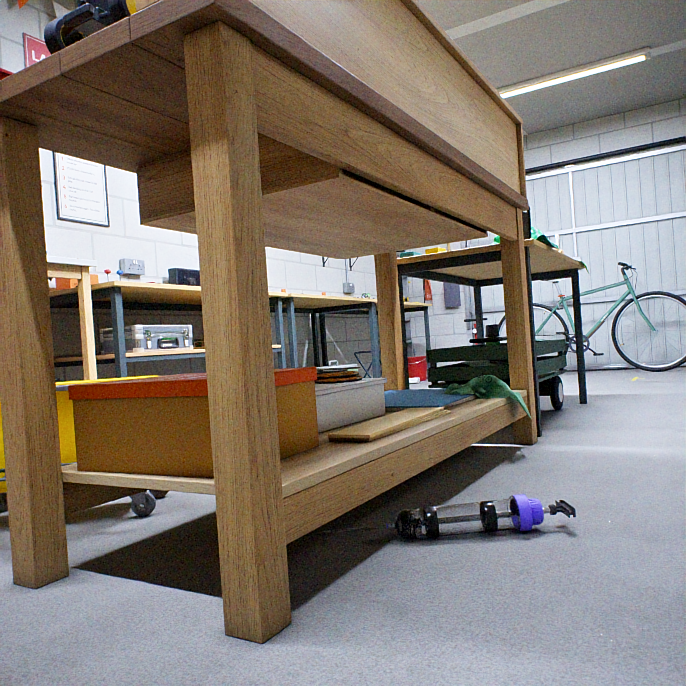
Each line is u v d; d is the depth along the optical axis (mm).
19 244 1107
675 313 5520
